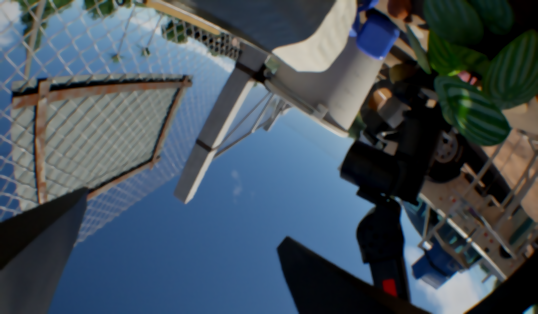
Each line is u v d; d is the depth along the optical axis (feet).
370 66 1.524
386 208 0.829
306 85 1.583
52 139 1.600
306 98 1.597
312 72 1.557
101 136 2.375
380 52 1.153
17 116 1.113
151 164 4.034
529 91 0.225
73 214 0.164
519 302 0.421
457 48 0.327
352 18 0.263
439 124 0.768
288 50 0.215
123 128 2.733
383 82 2.300
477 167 10.674
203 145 5.677
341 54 1.471
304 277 0.291
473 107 0.322
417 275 4.090
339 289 0.245
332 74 1.520
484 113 0.299
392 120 2.112
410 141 0.810
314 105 1.597
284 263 0.330
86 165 2.349
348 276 0.256
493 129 0.296
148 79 2.626
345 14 0.233
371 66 1.529
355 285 0.233
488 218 3.002
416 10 0.754
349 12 0.239
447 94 0.390
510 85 0.241
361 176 0.920
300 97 1.561
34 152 1.452
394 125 2.163
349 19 0.258
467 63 0.337
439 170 8.699
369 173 0.893
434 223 9.020
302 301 0.281
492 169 8.091
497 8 0.184
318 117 1.589
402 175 0.817
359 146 0.951
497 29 0.217
